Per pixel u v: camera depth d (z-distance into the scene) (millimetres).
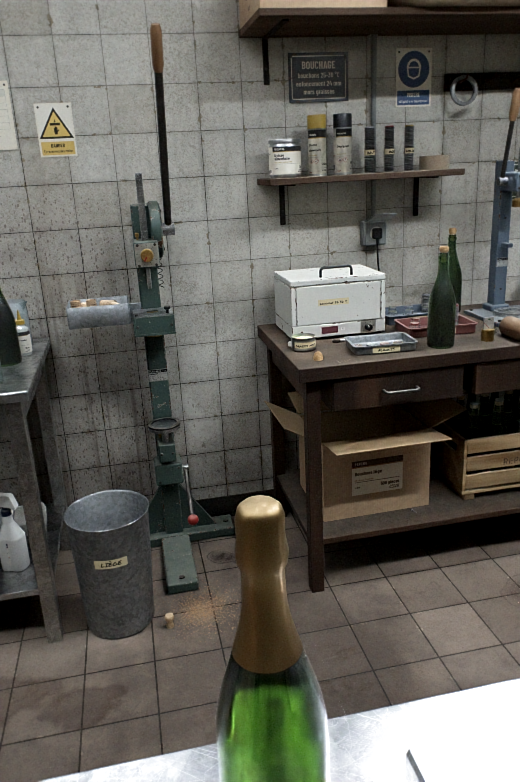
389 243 2558
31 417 2470
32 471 1892
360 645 1998
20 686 1906
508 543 2481
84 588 2038
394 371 2026
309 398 2026
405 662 1922
